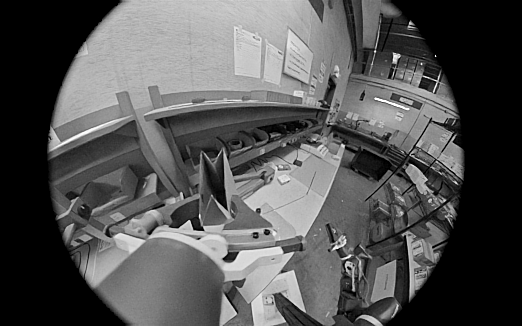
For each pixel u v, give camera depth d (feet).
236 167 2.880
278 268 1.044
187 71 1.120
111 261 0.566
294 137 3.227
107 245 0.693
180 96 1.231
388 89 6.270
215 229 1.463
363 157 7.770
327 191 2.226
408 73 4.174
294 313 0.597
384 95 6.912
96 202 0.636
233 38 1.203
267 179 2.215
